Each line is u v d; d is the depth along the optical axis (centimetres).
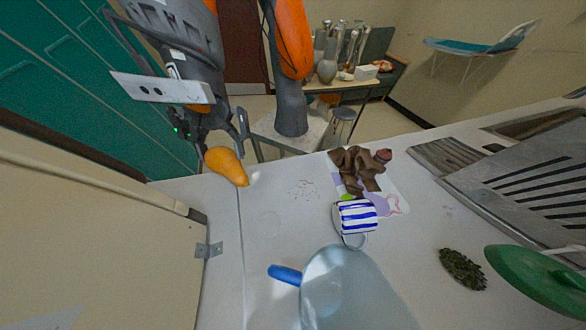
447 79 201.2
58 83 66.7
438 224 40.3
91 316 14.7
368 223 30.1
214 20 23.5
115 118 78.5
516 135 90.8
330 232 35.9
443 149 57.8
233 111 26.4
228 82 224.8
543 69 155.6
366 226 30.2
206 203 37.6
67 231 14.3
